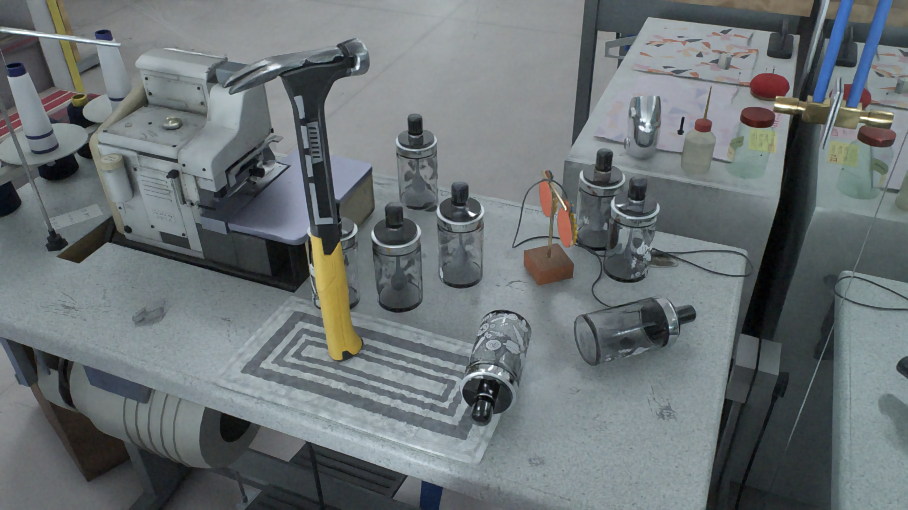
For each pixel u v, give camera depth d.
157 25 4.134
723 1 2.034
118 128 1.110
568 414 0.902
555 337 1.009
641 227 1.037
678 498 0.807
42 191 1.321
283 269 1.138
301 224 1.073
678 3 2.118
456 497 1.703
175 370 0.969
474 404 0.855
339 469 1.646
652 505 0.801
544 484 0.824
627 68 1.763
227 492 1.721
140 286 1.107
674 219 1.409
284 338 1.007
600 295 1.077
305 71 0.736
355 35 3.978
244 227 1.071
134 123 1.122
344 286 0.906
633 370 0.959
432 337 1.006
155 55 1.143
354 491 1.315
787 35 1.872
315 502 1.555
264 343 1.000
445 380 0.943
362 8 4.313
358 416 0.898
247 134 1.102
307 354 0.983
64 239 1.198
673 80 1.694
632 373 0.955
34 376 1.146
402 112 3.250
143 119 1.132
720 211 1.364
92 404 1.118
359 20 4.157
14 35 2.807
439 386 0.935
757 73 1.731
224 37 3.978
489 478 0.832
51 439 1.849
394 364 0.966
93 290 1.100
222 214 1.096
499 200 1.281
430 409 0.905
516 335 0.918
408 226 1.009
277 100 3.360
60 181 1.347
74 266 1.147
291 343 1.000
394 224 0.986
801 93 1.818
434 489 1.591
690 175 1.376
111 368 1.004
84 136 1.252
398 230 0.993
